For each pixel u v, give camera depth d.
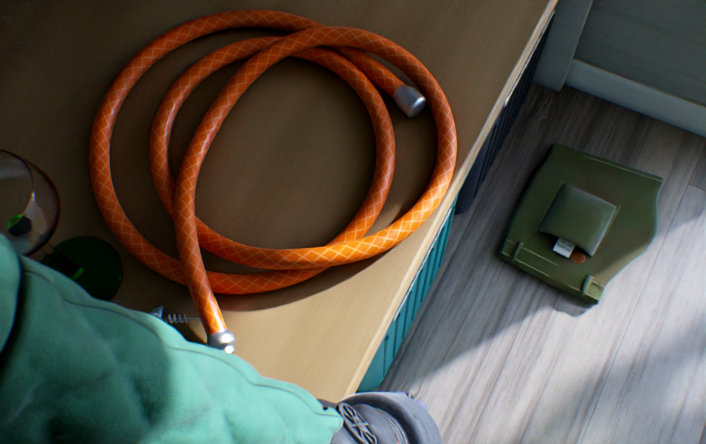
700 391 1.563
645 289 1.640
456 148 0.762
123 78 0.799
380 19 0.831
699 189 1.713
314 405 0.458
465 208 1.694
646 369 1.582
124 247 0.752
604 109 1.793
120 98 0.796
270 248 0.744
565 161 1.723
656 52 1.620
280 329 0.716
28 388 0.300
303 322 0.717
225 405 0.382
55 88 0.818
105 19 0.846
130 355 0.340
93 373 0.321
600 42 1.668
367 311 0.718
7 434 0.305
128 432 0.337
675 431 1.539
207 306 0.697
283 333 0.714
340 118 0.791
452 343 1.616
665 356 1.590
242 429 0.387
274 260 0.707
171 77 0.817
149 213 0.763
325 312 0.719
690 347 1.594
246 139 0.788
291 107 0.798
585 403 1.563
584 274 1.627
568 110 1.797
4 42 0.840
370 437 0.484
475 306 1.642
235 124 0.794
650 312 1.622
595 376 1.581
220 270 0.739
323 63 0.802
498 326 1.625
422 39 0.820
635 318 1.619
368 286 0.726
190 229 0.717
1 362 0.293
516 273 1.664
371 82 0.805
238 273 0.737
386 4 0.838
